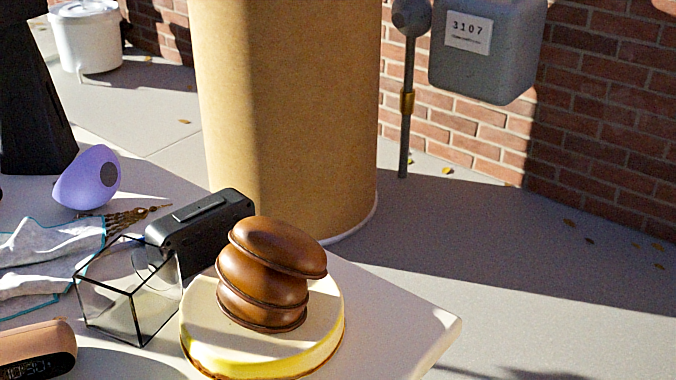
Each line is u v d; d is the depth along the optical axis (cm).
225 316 69.7
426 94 241.3
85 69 306.5
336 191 197.5
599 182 212.6
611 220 215.7
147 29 334.8
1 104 94.3
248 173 192.0
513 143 226.7
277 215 197.4
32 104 94.0
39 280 75.7
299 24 166.3
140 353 69.4
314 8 165.1
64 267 80.2
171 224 76.5
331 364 68.1
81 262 80.4
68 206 88.0
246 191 195.9
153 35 333.5
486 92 189.8
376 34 185.2
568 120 210.1
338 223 204.4
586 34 194.8
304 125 181.7
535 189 228.8
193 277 79.7
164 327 72.6
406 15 201.5
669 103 188.0
